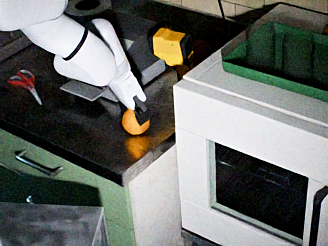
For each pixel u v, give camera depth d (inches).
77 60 52.19
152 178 66.01
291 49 62.89
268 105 55.82
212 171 63.49
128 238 67.49
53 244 53.68
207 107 58.31
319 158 52.84
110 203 66.38
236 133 57.57
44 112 71.40
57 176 70.48
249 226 62.85
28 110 72.00
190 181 64.84
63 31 51.33
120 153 64.29
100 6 82.79
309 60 60.93
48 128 68.82
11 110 72.28
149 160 64.50
